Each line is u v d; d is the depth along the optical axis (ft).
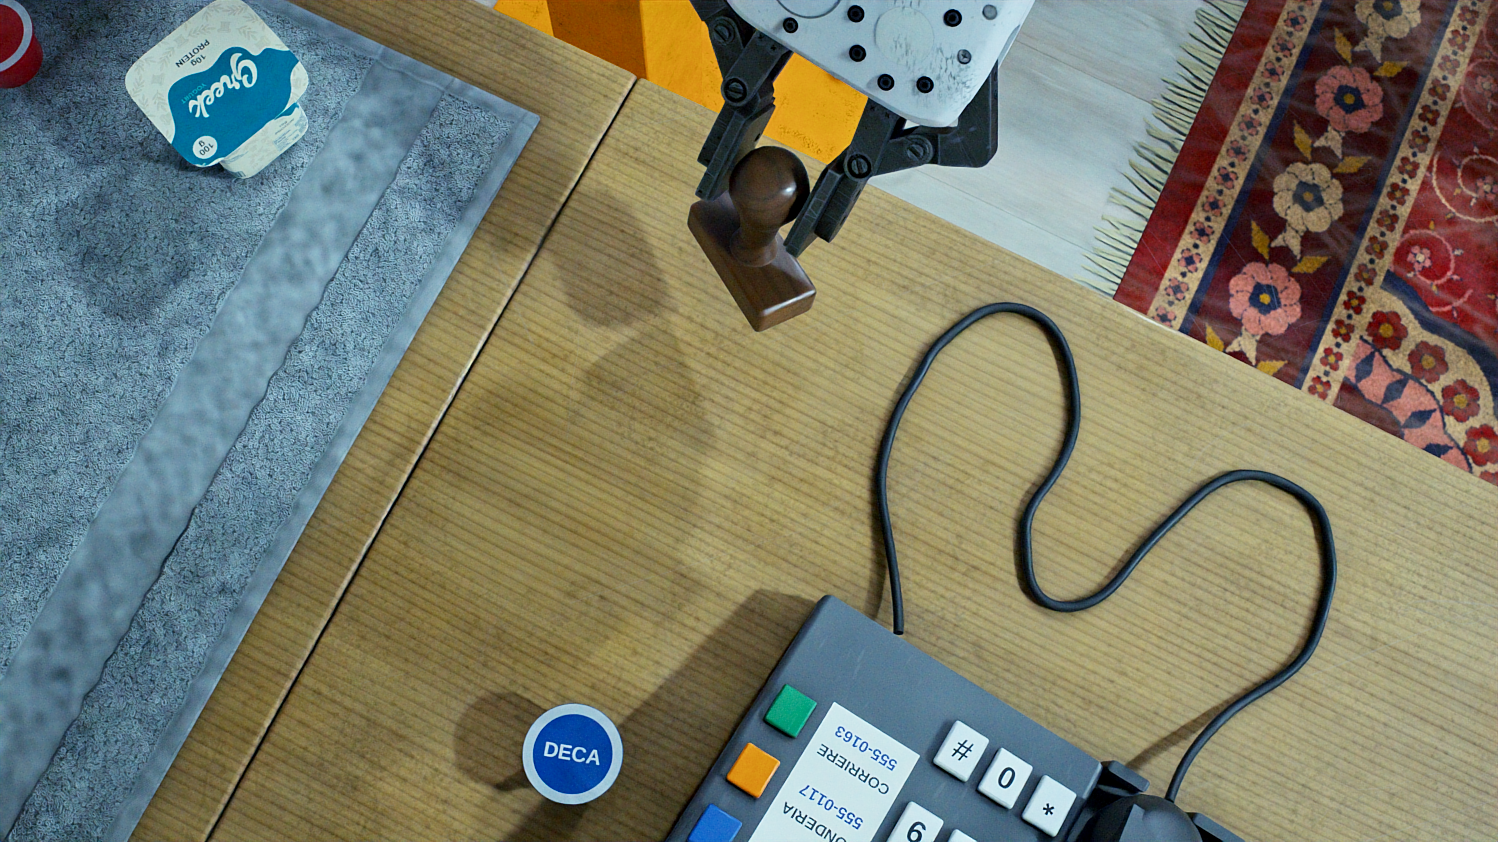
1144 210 5.527
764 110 1.957
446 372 2.242
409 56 2.355
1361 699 2.199
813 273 2.306
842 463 2.241
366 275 2.255
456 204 2.287
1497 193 5.611
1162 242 5.494
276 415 2.199
